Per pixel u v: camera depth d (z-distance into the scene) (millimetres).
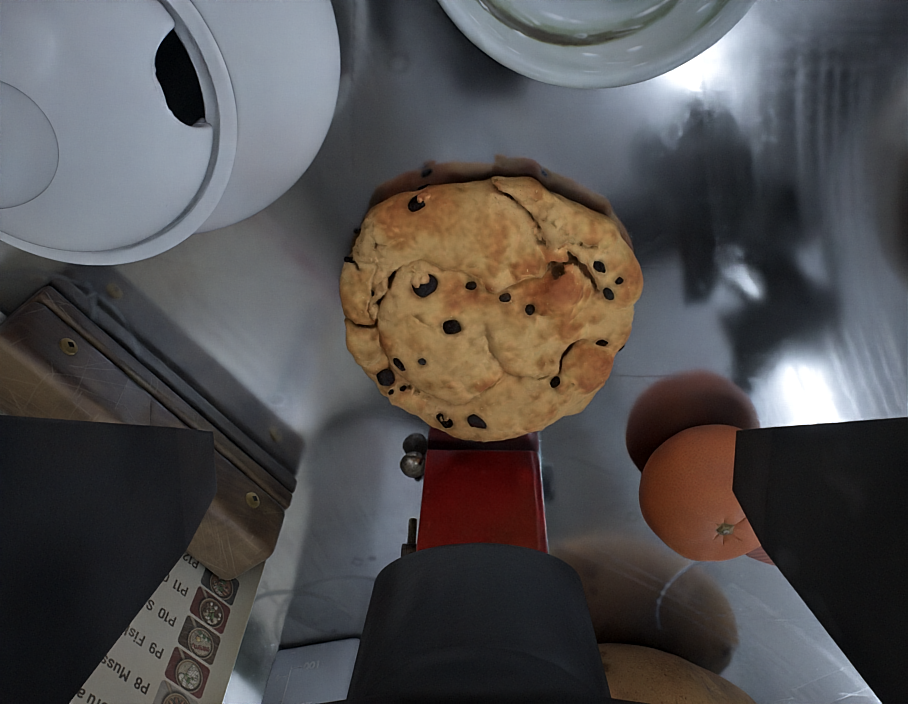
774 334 286
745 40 234
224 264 273
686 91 242
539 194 244
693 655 377
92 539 94
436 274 252
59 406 262
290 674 361
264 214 263
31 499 83
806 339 287
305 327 286
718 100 243
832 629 100
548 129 248
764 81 240
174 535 112
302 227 266
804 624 365
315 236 267
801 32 233
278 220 264
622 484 323
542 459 316
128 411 275
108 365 279
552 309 252
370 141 250
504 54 214
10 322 257
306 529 337
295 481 324
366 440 312
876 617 91
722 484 277
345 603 361
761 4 229
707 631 368
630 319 266
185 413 298
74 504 90
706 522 284
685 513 283
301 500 329
